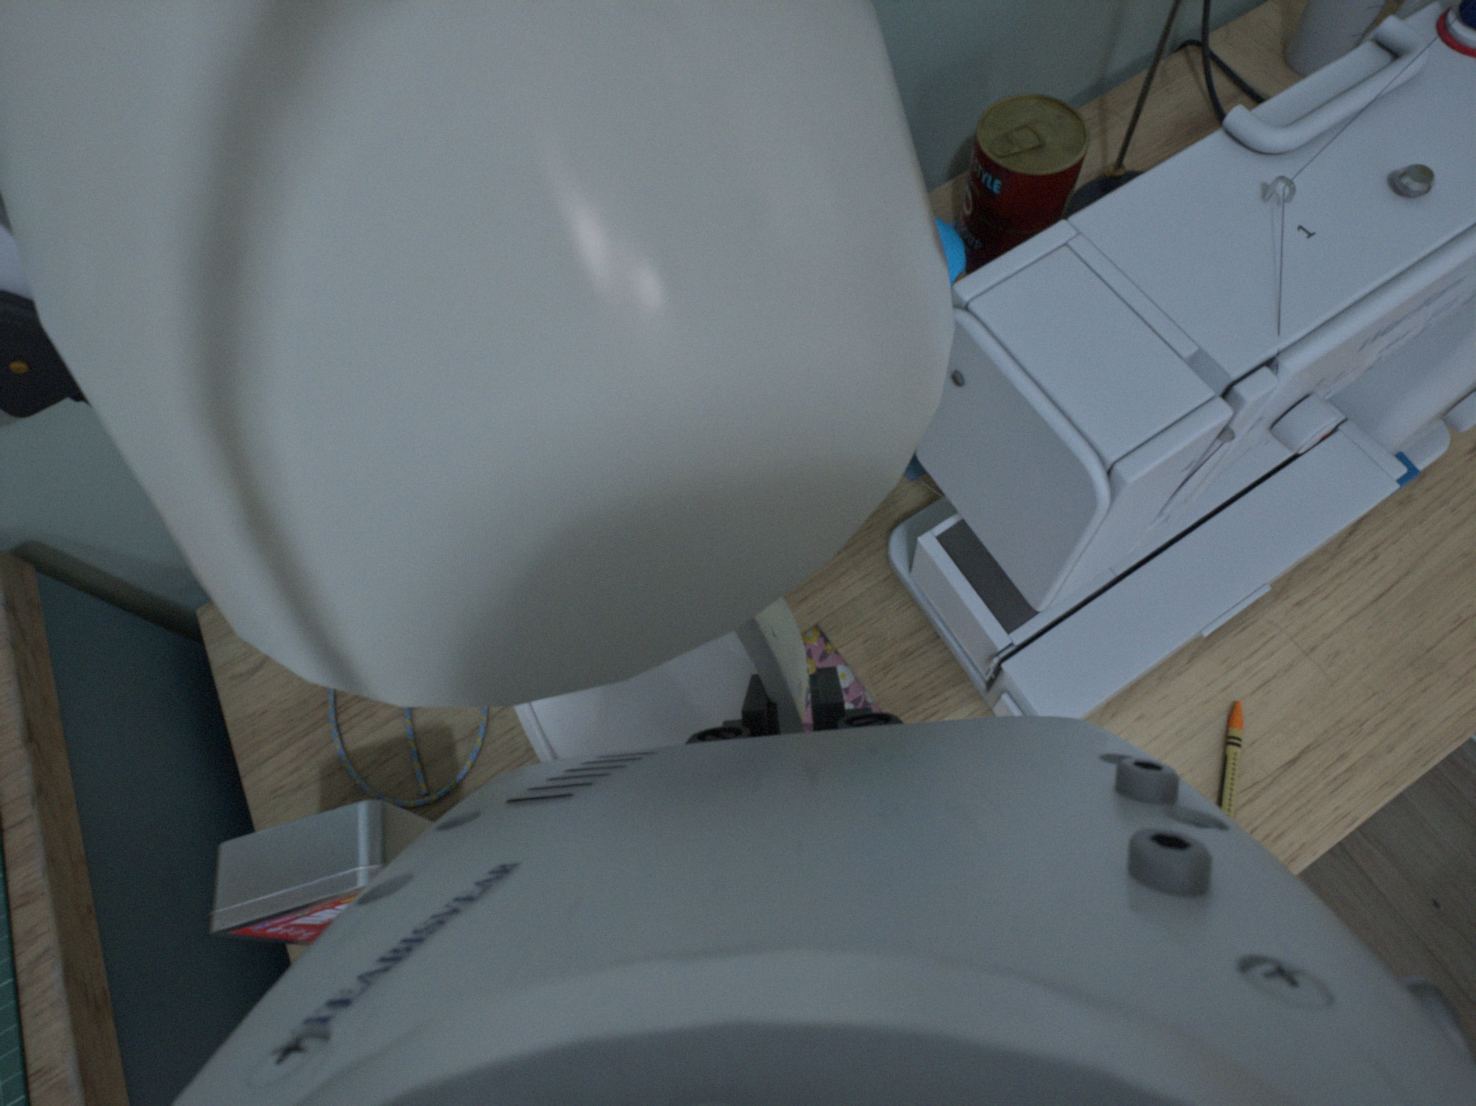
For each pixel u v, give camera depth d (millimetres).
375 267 62
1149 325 298
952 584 470
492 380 66
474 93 59
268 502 75
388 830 423
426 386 66
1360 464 477
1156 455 276
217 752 589
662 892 67
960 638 504
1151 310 300
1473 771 1163
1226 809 484
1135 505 307
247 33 55
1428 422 470
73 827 428
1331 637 527
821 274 79
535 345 66
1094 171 706
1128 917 58
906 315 94
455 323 64
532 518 75
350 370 65
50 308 75
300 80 56
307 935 451
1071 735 108
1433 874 1115
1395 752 496
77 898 408
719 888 66
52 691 464
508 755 543
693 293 70
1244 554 461
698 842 77
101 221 63
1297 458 512
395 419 67
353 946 70
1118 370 291
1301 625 532
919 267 97
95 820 451
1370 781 490
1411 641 522
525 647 84
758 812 83
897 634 553
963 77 660
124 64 56
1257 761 501
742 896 64
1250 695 517
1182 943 55
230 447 71
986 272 314
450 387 66
